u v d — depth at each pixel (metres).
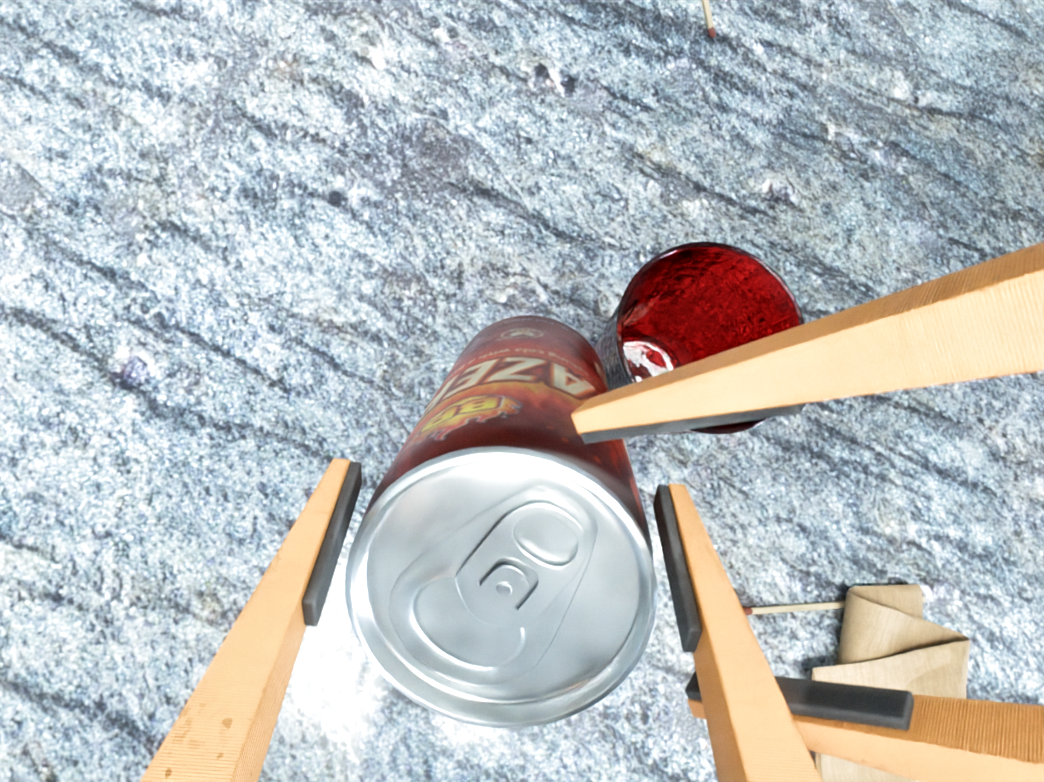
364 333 0.387
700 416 0.088
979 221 0.444
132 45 0.401
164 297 0.379
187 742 0.080
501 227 0.407
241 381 0.375
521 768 0.358
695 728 0.371
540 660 0.123
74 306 0.372
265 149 0.399
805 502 0.399
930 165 0.447
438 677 0.126
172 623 0.351
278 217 0.393
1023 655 0.398
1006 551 0.408
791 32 0.453
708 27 0.444
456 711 0.124
